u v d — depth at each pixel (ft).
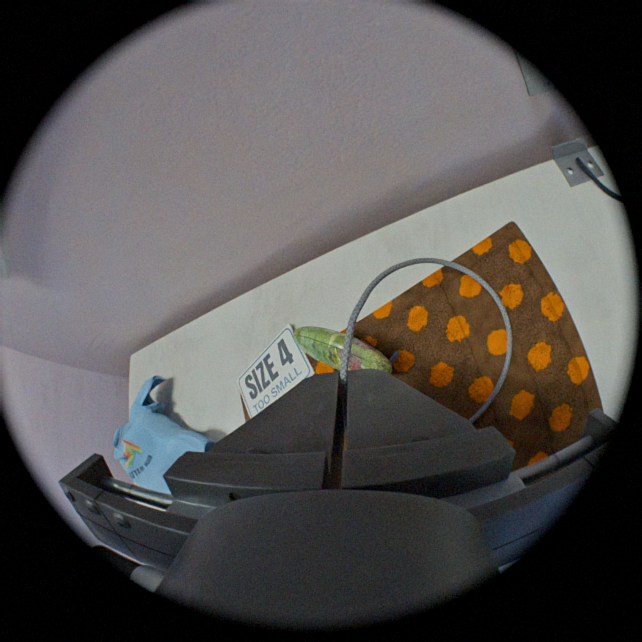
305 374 0.803
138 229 0.790
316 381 0.397
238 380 0.987
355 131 0.556
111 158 0.515
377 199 0.775
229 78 0.405
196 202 0.728
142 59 0.308
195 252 0.955
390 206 0.803
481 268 0.561
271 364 0.898
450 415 0.245
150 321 1.541
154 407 1.217
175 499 0.167
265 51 0.359
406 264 0.530
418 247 0.691
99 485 0.188
